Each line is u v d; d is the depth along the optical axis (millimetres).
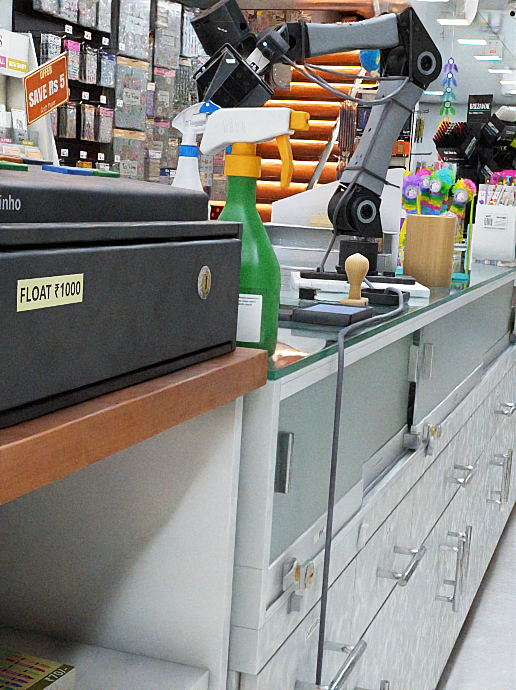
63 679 878
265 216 7865
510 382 2991
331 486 1125
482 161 4775
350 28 1726
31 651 960
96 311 644
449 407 1966
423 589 1874
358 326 1273
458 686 2369
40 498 982
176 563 946
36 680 865
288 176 976
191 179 1441
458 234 4012
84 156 5679
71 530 975
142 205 746
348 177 1805
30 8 5479
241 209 984
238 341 987
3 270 544
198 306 796
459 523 2249
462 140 4671
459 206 3969
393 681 1679
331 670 1266
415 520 1721
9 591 1004
